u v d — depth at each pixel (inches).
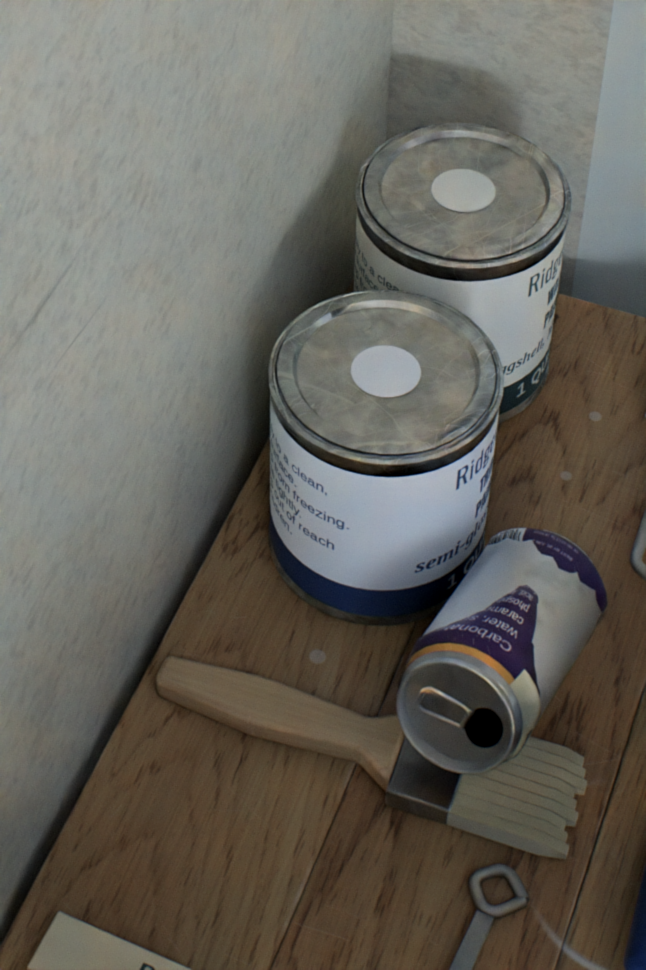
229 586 39.43
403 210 40.07
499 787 35.60
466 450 35.98
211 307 37.48
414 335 37.60
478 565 36.86
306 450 36.19
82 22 28.26
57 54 27.72
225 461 41.14
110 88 29.89
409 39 44.78
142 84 31.10
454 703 34.49
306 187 41.53
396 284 40.01
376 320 37.89
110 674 37.50
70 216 29.72
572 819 35.27
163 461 37.16
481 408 36.14
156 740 36.96
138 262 33.04
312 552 37.94
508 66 44.15
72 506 33.11
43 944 33.80
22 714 33.45
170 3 31.33
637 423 42.30
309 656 38.23
